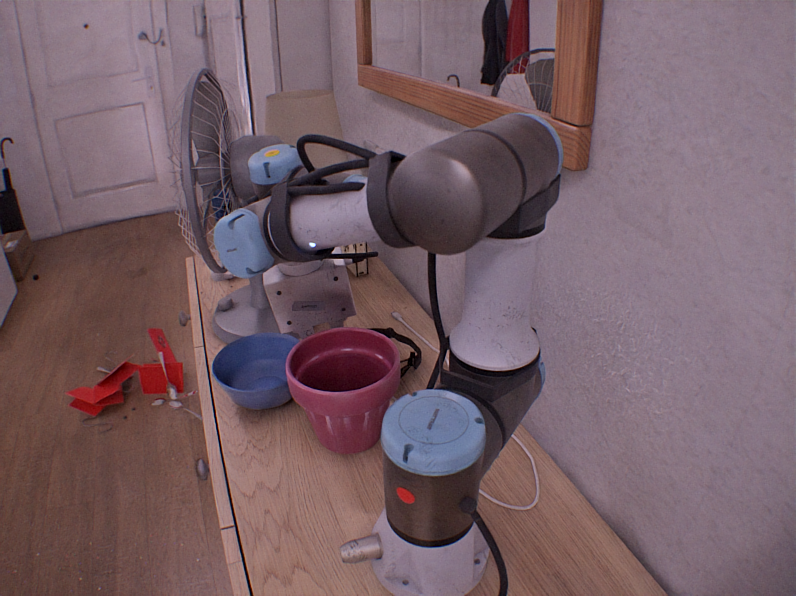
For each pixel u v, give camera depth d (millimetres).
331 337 713
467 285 484
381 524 510
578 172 526
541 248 619
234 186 808
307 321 711
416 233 362
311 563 536
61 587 1263
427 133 847
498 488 624
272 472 653
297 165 590
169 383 2043
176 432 1879
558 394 644
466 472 425
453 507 441
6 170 3125
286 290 673
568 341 604
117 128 3514
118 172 3661
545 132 423
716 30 330
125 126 3532
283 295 676
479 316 482
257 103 1609
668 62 383
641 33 400
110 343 2390
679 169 402
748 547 383
